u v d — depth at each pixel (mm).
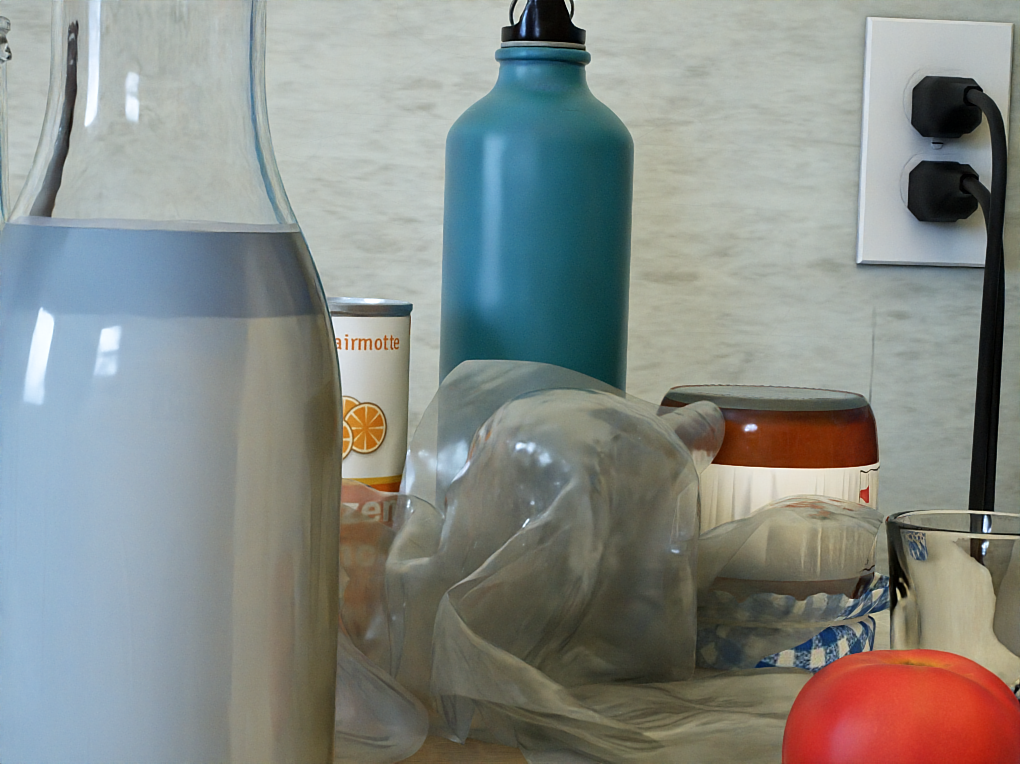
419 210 1050
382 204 1048
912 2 1074
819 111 1072
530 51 870
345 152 1044
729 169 1068
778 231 1073
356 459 826
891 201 1074
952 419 1091
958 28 1072
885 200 1073
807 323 1078
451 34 1047
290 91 1039
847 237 1078
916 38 1070
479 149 862
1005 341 1091
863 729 526
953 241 1079
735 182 1069
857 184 1076
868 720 527
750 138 1068
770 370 1077
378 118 1045
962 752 523
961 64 1073
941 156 1074
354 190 1046
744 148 1068
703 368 1073
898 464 1089
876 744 524
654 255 1066
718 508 816
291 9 1036
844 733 529
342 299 876
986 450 991
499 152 858
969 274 1087
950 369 1089
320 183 1044
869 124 1070
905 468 1089
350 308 821
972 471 992
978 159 1078
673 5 1059
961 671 548
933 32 1071
